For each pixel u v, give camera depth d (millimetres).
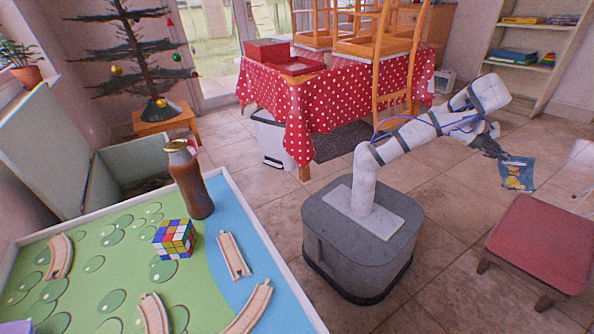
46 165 934
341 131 2351
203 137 2395
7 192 778
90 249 662
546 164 1796
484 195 1567
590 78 2159
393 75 1663
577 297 1043
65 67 1817
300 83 1304
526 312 1005
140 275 592
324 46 1807
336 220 1068
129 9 2086
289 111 1348
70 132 1270
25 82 1306
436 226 1383
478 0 2644
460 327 973
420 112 2161
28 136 900
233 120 2688
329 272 1097
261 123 1733
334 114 1527
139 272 599
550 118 2378
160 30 2263
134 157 1600
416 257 1232
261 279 570
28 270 618
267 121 1675
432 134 804
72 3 1899
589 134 2106
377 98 1551
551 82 2203
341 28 3274
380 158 873
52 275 590
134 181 1670
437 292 1087
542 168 1760
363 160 890
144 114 2041
